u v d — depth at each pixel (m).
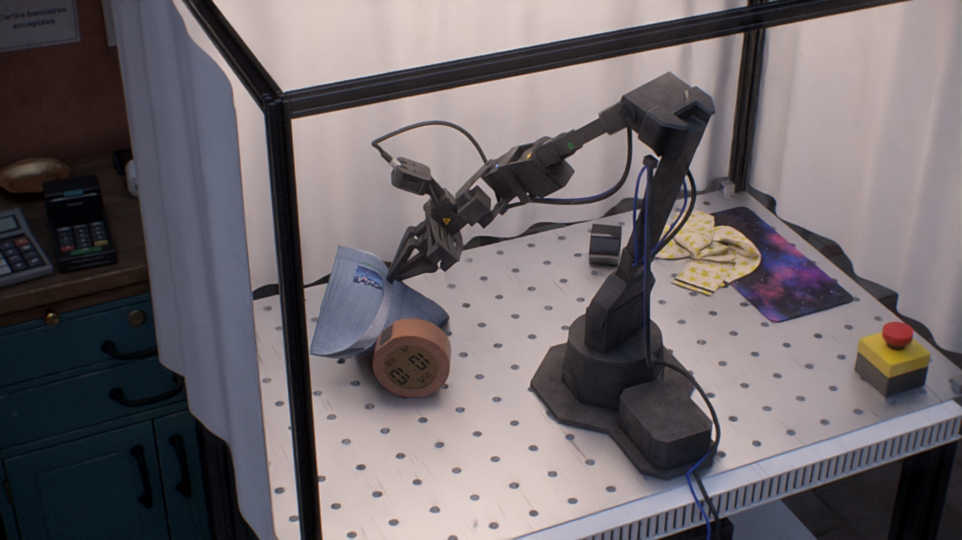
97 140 2.388
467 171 2.214
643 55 2.263
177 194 1.697
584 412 1.914
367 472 1.823
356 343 1.945
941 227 2.024
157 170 1.805
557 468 1.834
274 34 1.959
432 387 1.939
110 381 2.197
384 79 1.355
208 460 2.171
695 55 2.295
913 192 2.083
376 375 1.931
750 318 2.115
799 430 1.903
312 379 1.981
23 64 2.271
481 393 1.960
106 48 2.319
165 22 1.558
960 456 2.994
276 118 1.320
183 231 1.722
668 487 1.807
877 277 2.193
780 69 2.299
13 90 2.285
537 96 2.210
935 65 1.972
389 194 2.168
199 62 1.421
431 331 1.916
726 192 2.408
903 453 1.929
